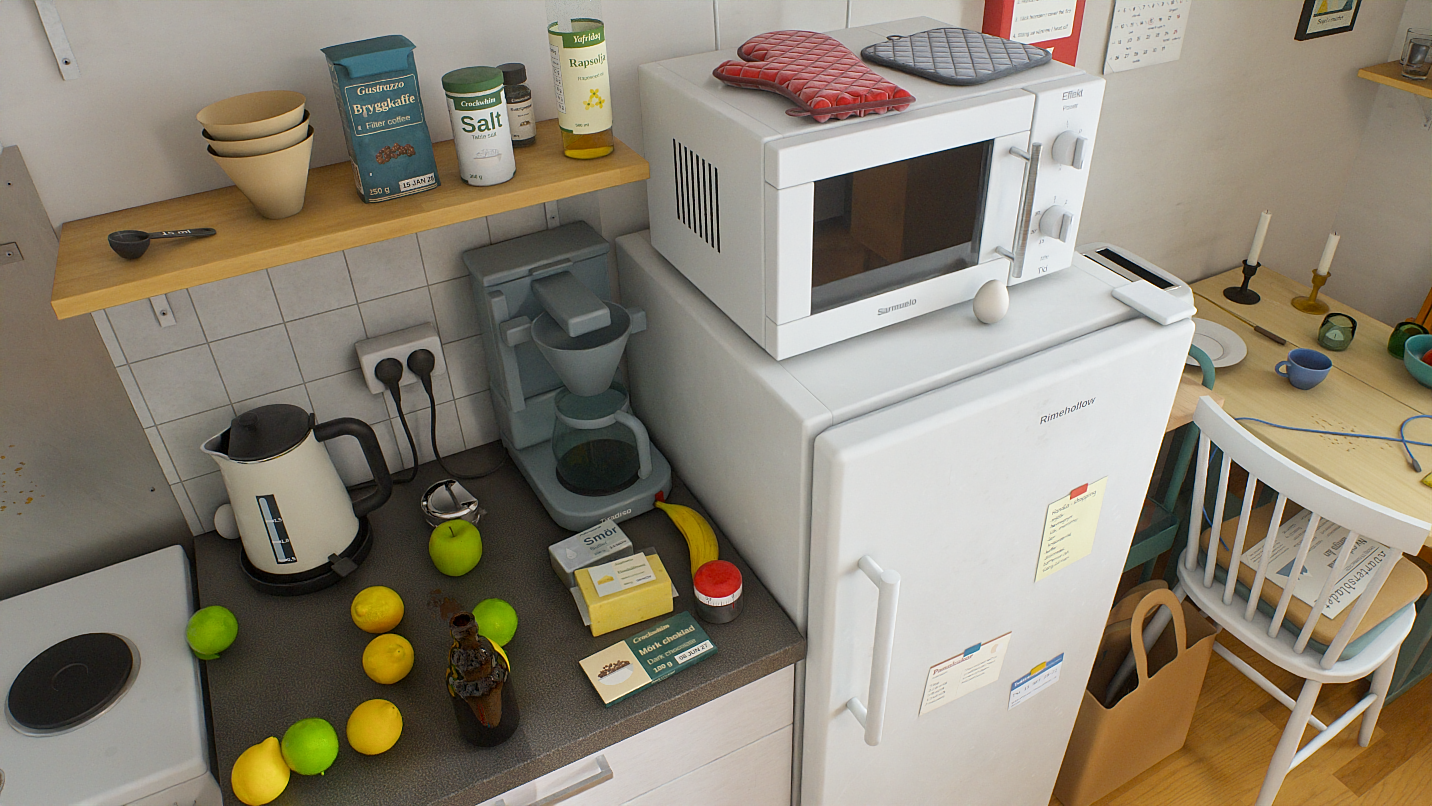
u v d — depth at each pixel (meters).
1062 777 1.925
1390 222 2.324
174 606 1.246
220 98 1.120
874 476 1.032
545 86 1.302
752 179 1.027
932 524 1.131
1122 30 1.743
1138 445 1.268
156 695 1.127
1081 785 1.869
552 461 1.437
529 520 1.394
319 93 1.171
